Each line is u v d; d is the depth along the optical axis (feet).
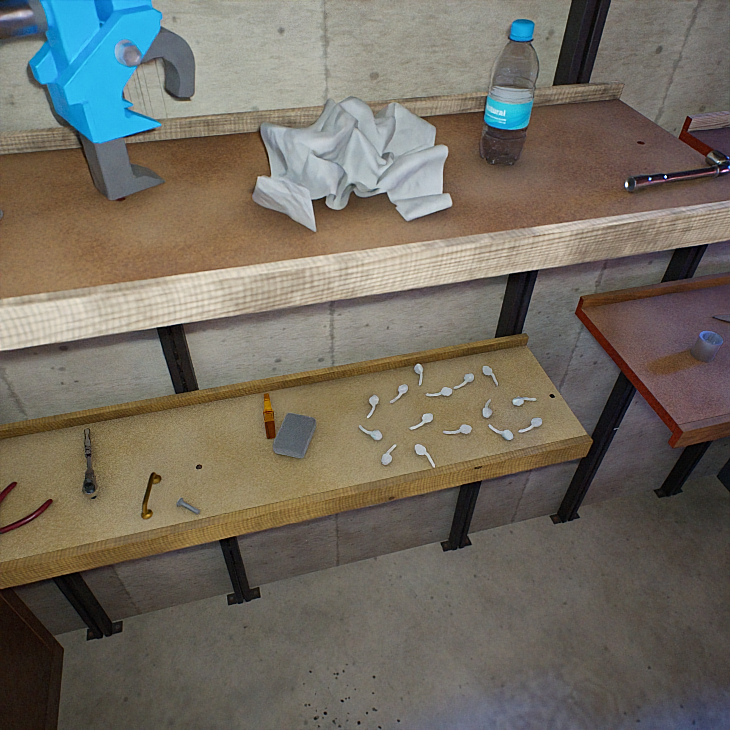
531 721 5.235
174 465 3.479
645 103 3.425
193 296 1.945
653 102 3.435
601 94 3.081
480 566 6.276
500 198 2.344
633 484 6.802
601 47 3.123
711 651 5.695
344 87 2.912
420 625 5.820
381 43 2.818
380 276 2.095
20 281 1.895
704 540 6.547
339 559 6.159
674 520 6.721
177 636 5.701
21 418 3.780
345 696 5.351
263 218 2.200
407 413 3.804
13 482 3.342
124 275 1.930
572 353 4.839
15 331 1.859
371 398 3.827
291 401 3.858
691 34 3.209
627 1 2.994
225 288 1.957
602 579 6.198
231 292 1.974
